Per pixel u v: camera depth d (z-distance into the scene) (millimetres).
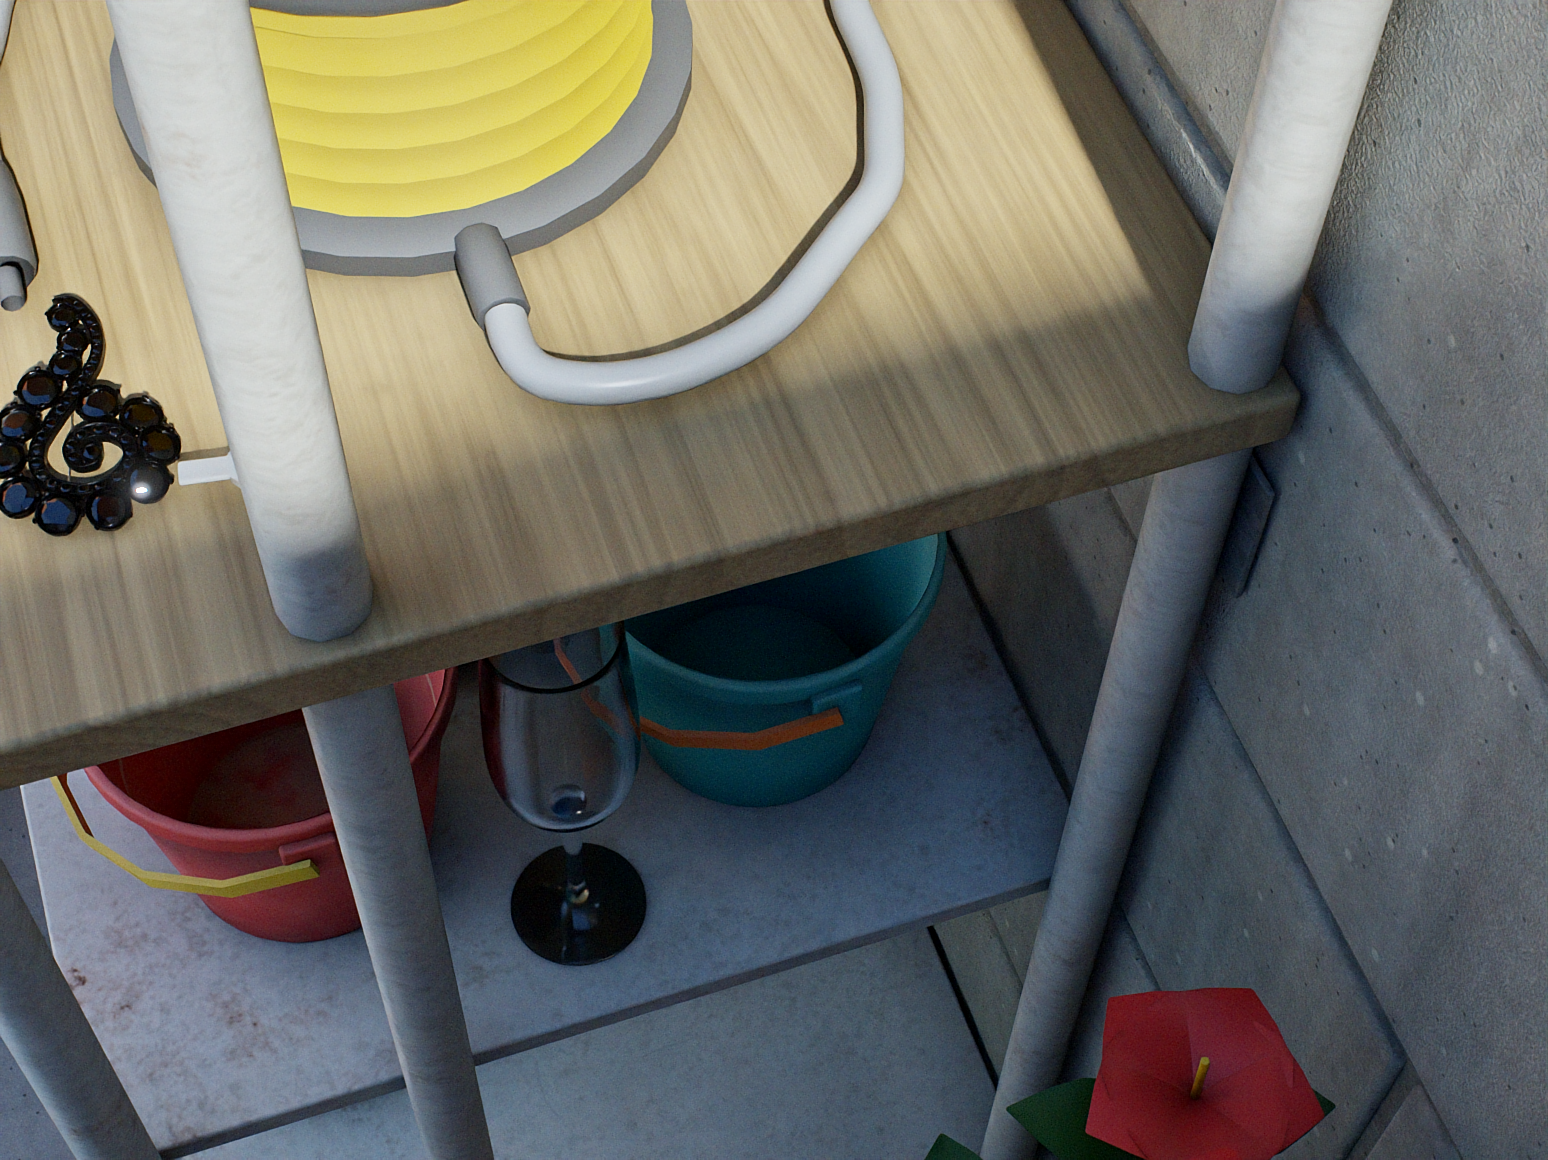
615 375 698
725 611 1097
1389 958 776
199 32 477
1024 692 1086
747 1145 1302
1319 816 800
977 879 1026
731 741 936
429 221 729
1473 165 598
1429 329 641
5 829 1504
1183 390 717
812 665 1081
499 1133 1303
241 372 565
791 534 686
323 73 681
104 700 650
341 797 739
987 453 702
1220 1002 769
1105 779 916
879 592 1041
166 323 725
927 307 734
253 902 956
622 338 725
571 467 697
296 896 950
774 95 784
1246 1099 753
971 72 791
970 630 1098
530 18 692
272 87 695
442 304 731
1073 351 725
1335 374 703
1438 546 670
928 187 762
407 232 726
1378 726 737
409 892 794
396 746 726
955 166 767
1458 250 616
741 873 1026
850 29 787
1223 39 713
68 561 675
